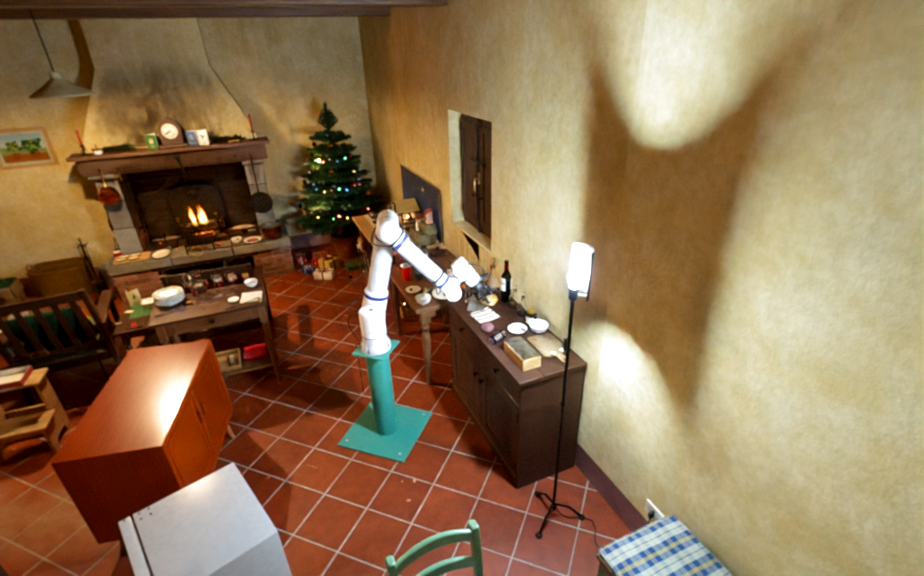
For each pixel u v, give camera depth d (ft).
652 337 7.480
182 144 16.907
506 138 10.351
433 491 10.074
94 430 8.251
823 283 4.959
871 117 4.281
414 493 10.041
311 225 20.201
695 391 6.897
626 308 7.903
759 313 5.702
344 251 20.697
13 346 12.020
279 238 19.195
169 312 11.802
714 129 5.733
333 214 19.472
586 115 7.800
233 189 19.894
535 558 8.725
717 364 6.433
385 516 9.572
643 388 7.937
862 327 4.710
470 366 11.150
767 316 5.616
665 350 7.279
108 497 8.146
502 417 9.978
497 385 9.847
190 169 18.981
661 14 6.075
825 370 5.130
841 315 4.864
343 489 10.175
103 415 8.583
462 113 12.153
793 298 5.284
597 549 8.848
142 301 14.118
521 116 9.611
